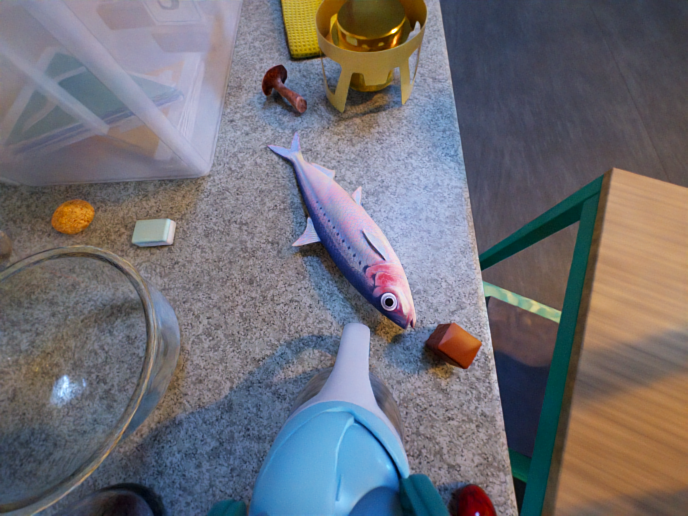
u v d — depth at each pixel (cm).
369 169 26.3
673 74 138.5
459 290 21.8
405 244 23.4
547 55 149.3
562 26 156.1
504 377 75.9
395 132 27.6
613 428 27.4
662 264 32.5
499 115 137.8
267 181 26.7
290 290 22.8
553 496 26.2
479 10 166.0
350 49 23.8
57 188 28.4
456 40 158.6
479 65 150.5
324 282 22.8
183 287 23.6
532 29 157.1
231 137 29.0
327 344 21.1
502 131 134.3
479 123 137.0
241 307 22.6
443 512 7.1
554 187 121.9
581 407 28.2
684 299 31.0
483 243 115.4
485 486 17.4
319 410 11.2
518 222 117.5
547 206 119.0
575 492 26.0
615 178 36.8
